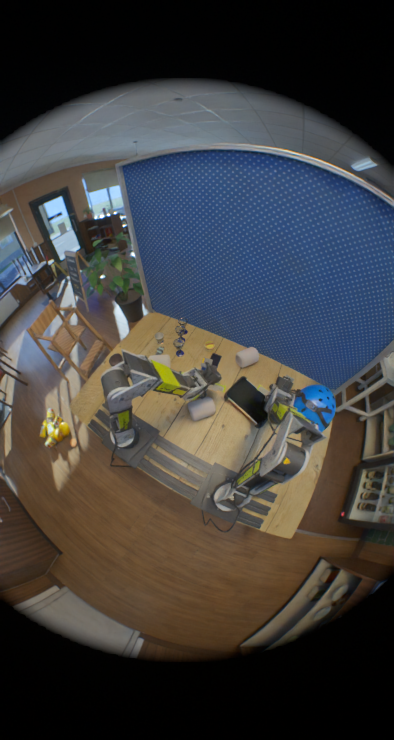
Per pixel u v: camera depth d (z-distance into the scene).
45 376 1.820
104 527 1.006
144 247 0.699
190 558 0.864
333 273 0.371
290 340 0.699
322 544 0.714
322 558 0.571
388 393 0.952
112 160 2.244
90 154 1.424
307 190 0.221
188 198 0.420
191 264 0.670
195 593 0.641
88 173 2.112
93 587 0.602
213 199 0.391
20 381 1.643
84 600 0.456
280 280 0.519
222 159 0.252
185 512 1.094
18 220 1.657
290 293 0.534
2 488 0.895
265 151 0.171
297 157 0.143
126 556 0.864
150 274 0.835
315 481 0.530
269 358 0.865
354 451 1.132
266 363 0.851
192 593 0.642
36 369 1.890
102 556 0.839
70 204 2.465
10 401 1.651
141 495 1.176
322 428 0.567
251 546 0.875
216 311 0.823
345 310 0.429
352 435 1.223
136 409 0.767
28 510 0.973
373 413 1.043
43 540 0.745
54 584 0.457
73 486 1.187
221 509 0.439
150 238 0.641
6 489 0.942
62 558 0.744
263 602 0.466
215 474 0.558
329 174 0.137
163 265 0.746
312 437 0.242
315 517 0.899
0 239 1.549
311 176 0.177
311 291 0.473
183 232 0.553
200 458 0.646
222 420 0.721
